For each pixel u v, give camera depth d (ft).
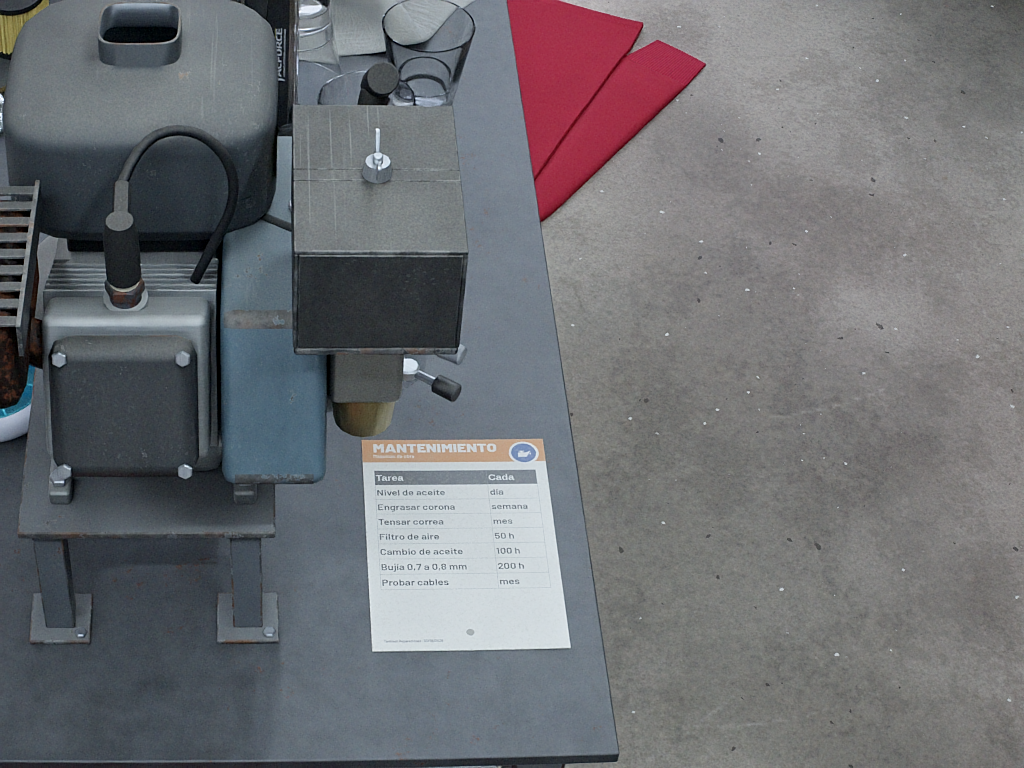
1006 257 9.055
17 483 4.907
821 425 8.168
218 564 4.787
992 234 9.165
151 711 4.463
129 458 3.688
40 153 3.724
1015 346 8.625
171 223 3.873
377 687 4.574
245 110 3.776
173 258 4.030
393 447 5.109
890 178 9.388
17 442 5.004
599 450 7.956
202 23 3.940
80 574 4.723
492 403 5.257
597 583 7.468
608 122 9.412
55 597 4.499
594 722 4.559
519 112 6.161
